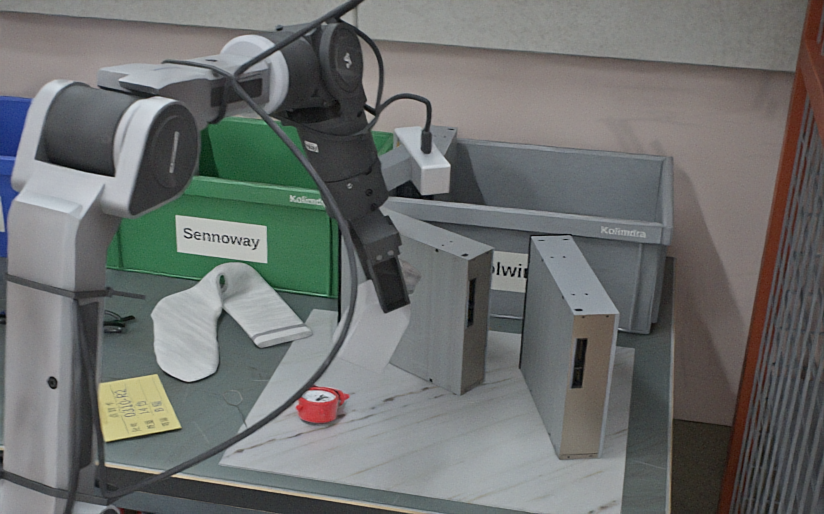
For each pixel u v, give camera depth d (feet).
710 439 5.498
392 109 5.162
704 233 5.089
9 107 5.258
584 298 3.481
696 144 4.930
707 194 5.012
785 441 3.957
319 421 3.743
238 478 3.518
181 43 5.249
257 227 4.496
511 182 4.882
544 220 4.199
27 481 2.513
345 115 3.184
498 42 4.779
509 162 4.847
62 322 2.394
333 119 3.179
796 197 4.416
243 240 4.536
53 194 2.402
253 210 4.470
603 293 3.512
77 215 2.349
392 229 3.311
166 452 3.631
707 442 5.508
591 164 4.777
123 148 2.385
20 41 5.422
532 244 3.849
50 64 5.438
